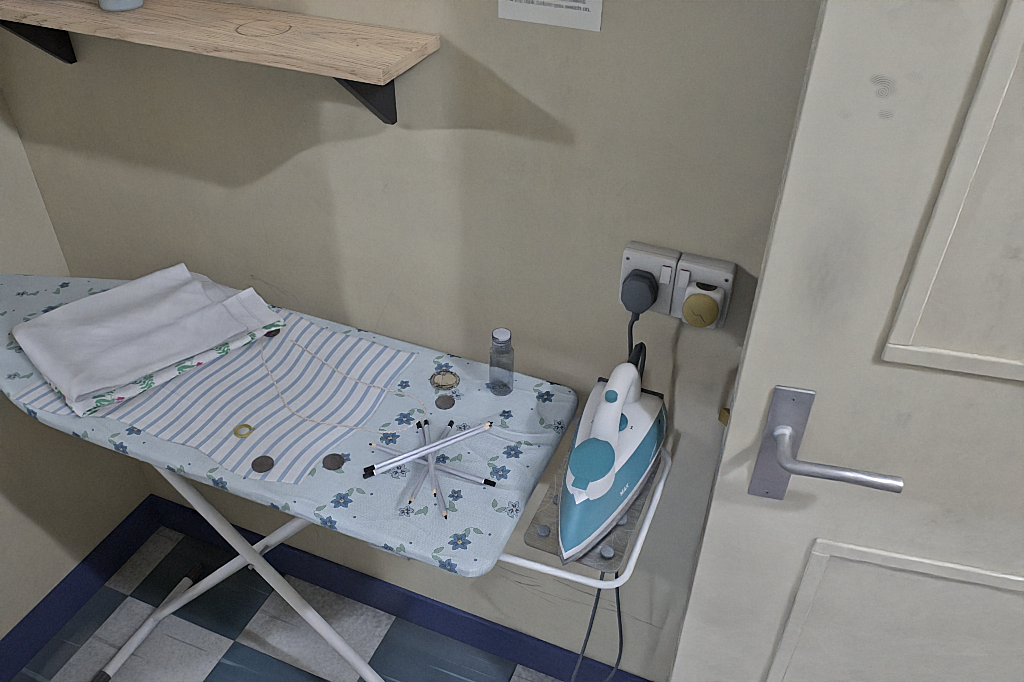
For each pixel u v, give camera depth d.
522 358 1.319
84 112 1.392
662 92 0.991
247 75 1.216
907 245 0.771
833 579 1.055
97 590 1.946
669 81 0.980
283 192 1.318
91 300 1.304
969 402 0.855
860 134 0.722
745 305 1.109
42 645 1.827
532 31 1.011
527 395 1.182
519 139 1.101
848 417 0.902
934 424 0.881
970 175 0.714
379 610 1.918
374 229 1.288
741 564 1.078
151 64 1.276
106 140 1.409
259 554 1.451
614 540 0.996
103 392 1.142
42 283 1.390
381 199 1.249
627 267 1.112
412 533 0.982
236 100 1.250
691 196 1.051
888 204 0.753
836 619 1.098
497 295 1.266
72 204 1.541
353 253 1.334
